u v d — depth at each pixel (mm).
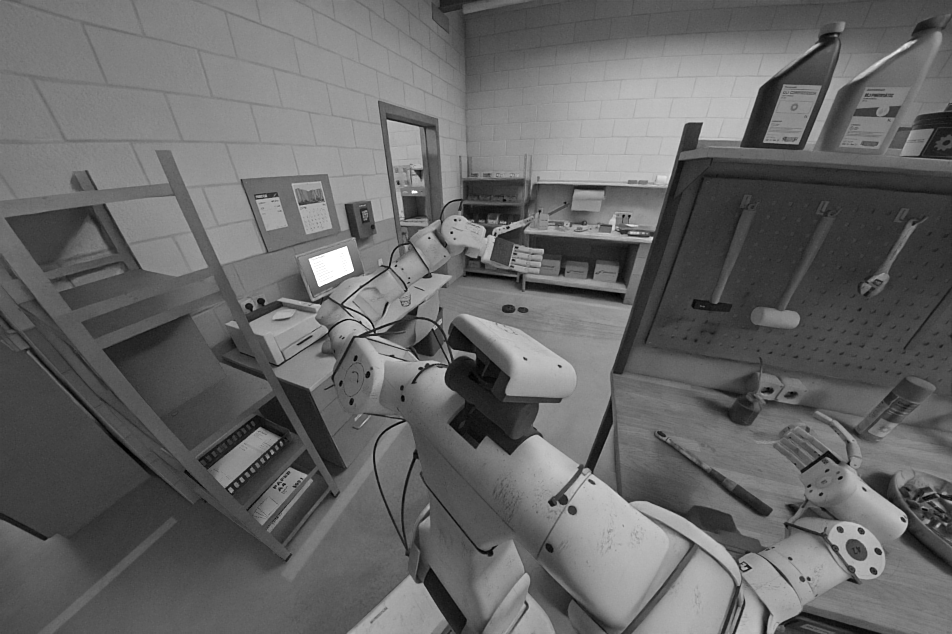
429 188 3452
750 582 358
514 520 250
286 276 1760
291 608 1056
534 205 4024
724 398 943
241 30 1236
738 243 693
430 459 353
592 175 3573
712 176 700
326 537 1305
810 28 2241
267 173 1525
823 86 452
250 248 1518
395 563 1216
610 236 3182
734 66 2587
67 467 1177
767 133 514
